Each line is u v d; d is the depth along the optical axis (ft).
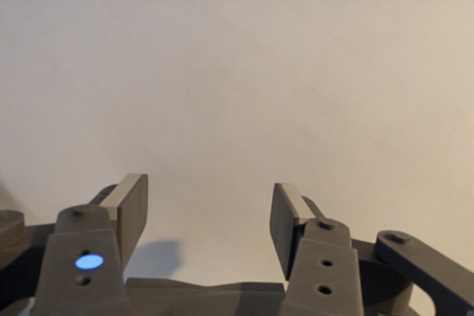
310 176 0.504
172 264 0.566
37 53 0.560
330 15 0.469
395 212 0.488
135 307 0.186
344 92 0.479
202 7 0.500
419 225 0.484
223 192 0.532
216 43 0.503
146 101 0.536
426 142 0.468
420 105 0.463
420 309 0.500
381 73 0.466
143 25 0.520
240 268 0.544
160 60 0.523
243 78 0.503
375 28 0.460
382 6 0.455
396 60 0.461
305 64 0.484
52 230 0.287
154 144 0.543
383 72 0.466
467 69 0.446
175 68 0.520
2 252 0.253
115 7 0.525
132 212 0.358
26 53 0.564
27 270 0.264
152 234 0.565
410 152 0.473
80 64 0.548
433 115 0.461
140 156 0.550
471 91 0.449
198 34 0.506
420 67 0.456
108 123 0.553
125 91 0.540
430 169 0.471
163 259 0.567
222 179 0.530
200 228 0.548
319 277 0.197
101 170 0.567
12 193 0.606
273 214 0.439
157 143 0.542
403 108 0.467
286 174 0.510
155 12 0.514
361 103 0.477
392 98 0.468
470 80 0.447
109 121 0.552
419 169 0.474
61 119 0.568
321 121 0.490
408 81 0.462
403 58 0.459
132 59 0.531
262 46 0.491
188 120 0.527
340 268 0.208
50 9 0.545
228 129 0.517
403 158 0.476
